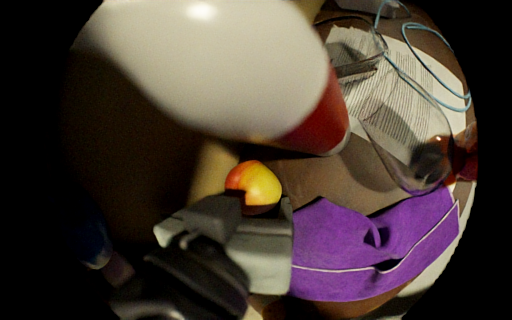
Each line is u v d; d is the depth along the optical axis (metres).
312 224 0.152
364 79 0.137
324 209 0.143
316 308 0.109
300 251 0.158
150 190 0.180
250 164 0.190
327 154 0.146
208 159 0.235
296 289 0.145
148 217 0.194
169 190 0.207
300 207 0.186
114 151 0.113
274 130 0.057
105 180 0.110
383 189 0.113
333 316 0.078
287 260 0.057
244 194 0.165
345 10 0.137
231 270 0.052
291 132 0.064
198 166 0.228
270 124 0.052
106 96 0.077
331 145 0.112
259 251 0.064
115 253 0.075
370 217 0.112
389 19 0.070
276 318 0.113
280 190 0.185
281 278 0.055
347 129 0.117
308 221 0.158
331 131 0.085
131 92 0.103
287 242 0.071
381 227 0.093
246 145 0.280
